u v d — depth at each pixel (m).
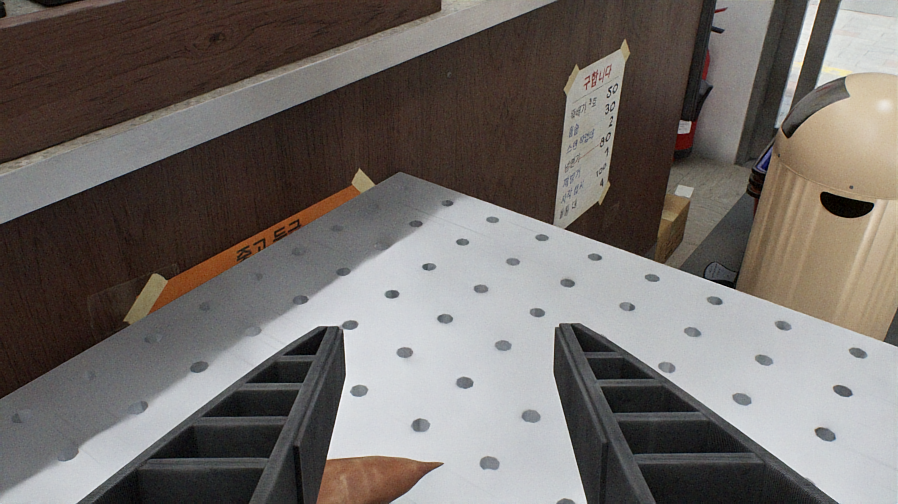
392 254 0.654
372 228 0.691
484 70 0.959
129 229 0.608
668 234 2.000
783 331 0.568
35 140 0.517
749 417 0.492
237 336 0.558
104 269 0.601
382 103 0.815
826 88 1.513
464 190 1.019
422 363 0.534
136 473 0.112
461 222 0.702
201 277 0.686
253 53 0.645
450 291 0.609
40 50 0.500
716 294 0.608
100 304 0.609
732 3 2.379
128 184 0.593
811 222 1.516
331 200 0.799
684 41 1.535
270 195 0.724
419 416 0.490
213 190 0.665
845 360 0.541
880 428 0.485
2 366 0.558
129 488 0.110
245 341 0.553
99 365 0.529
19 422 0.494
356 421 0.486
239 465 0.113
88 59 0.528
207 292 0.604
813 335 0.565
